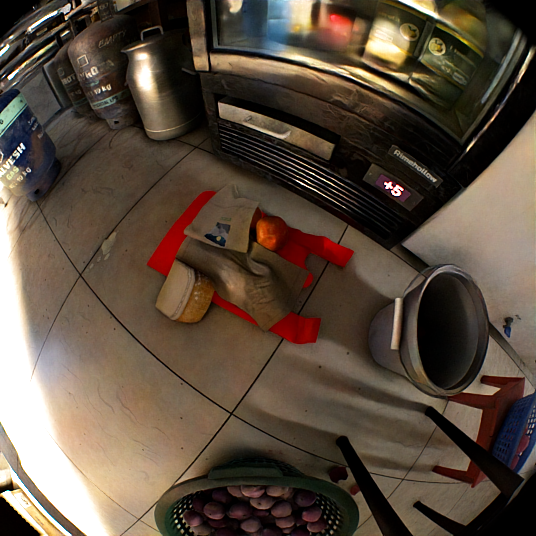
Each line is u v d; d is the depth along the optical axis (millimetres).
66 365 407
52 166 602
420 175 290
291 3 178
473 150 173
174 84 499
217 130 490
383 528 111
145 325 474
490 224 258
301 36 249
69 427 333
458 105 243
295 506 276
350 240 577
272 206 602
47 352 408
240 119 424
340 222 595
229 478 218
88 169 658
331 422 412
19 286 466
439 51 132
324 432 403
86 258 524
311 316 502
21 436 235
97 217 575
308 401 431
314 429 406
